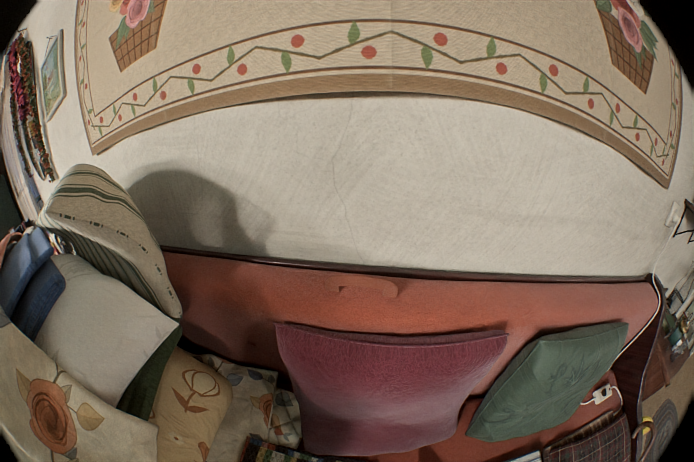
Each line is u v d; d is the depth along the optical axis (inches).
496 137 10.09
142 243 10.68
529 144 9.67
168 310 12.33
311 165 13.42
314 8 7.13
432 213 14.00
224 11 7.32
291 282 15.04
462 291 13.60
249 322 15.30
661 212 6.50
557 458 7.87
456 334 11.36
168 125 12.57
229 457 12.37
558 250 13.35
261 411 16.21
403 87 9.21
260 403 16.81
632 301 8.95
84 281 7.60
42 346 3.93
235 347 19.05
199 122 12.33
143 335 8.53
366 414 12.26
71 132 12.91
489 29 6.32
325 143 12.40
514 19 5.39
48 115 10.19
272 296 14.25
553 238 12.87
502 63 7.30
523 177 10.99
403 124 10.96
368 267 16.60
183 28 7.81
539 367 9.11
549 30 4.81
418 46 7.80
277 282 15.07
